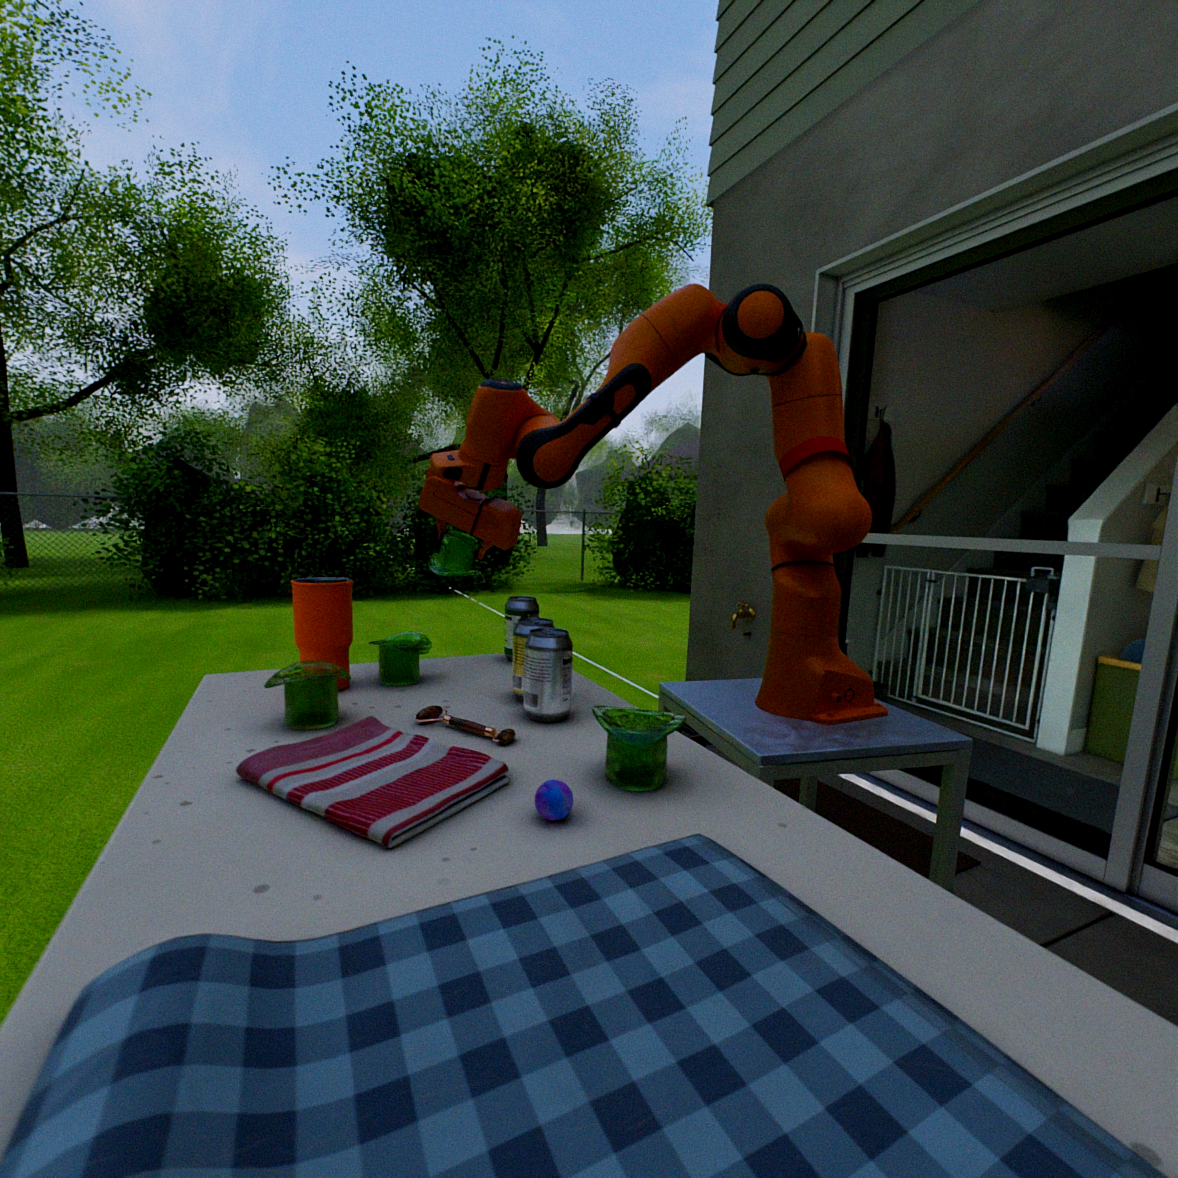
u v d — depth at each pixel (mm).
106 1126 236
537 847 501
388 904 422
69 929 388
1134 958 1428
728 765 680
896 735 930
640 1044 309
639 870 460
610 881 446
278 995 327
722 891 434
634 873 456
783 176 2586
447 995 336
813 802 1299
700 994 342
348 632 911
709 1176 247
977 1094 284
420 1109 272
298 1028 309
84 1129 236
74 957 365
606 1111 273
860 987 348
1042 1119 273
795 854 501
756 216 2744
